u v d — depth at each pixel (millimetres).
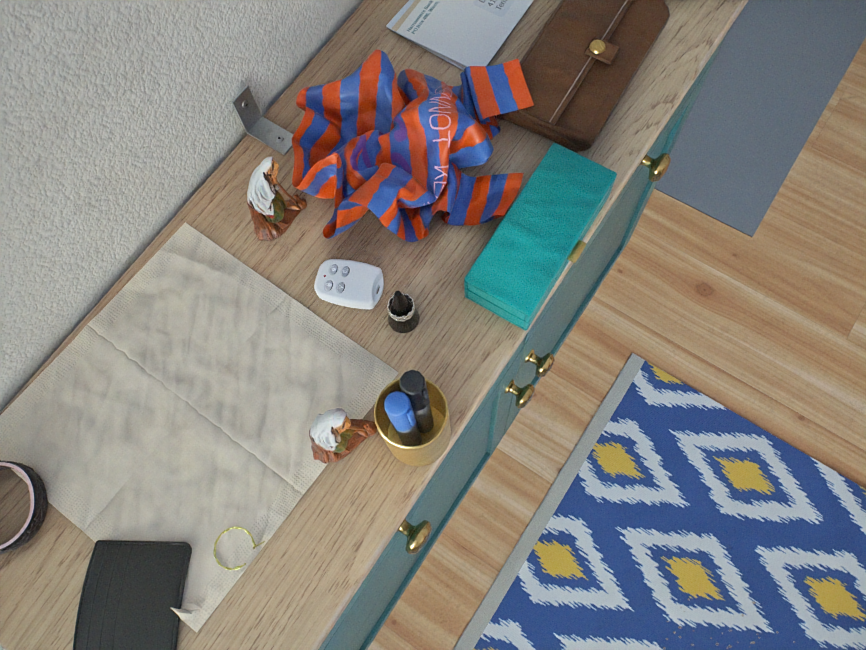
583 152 707
